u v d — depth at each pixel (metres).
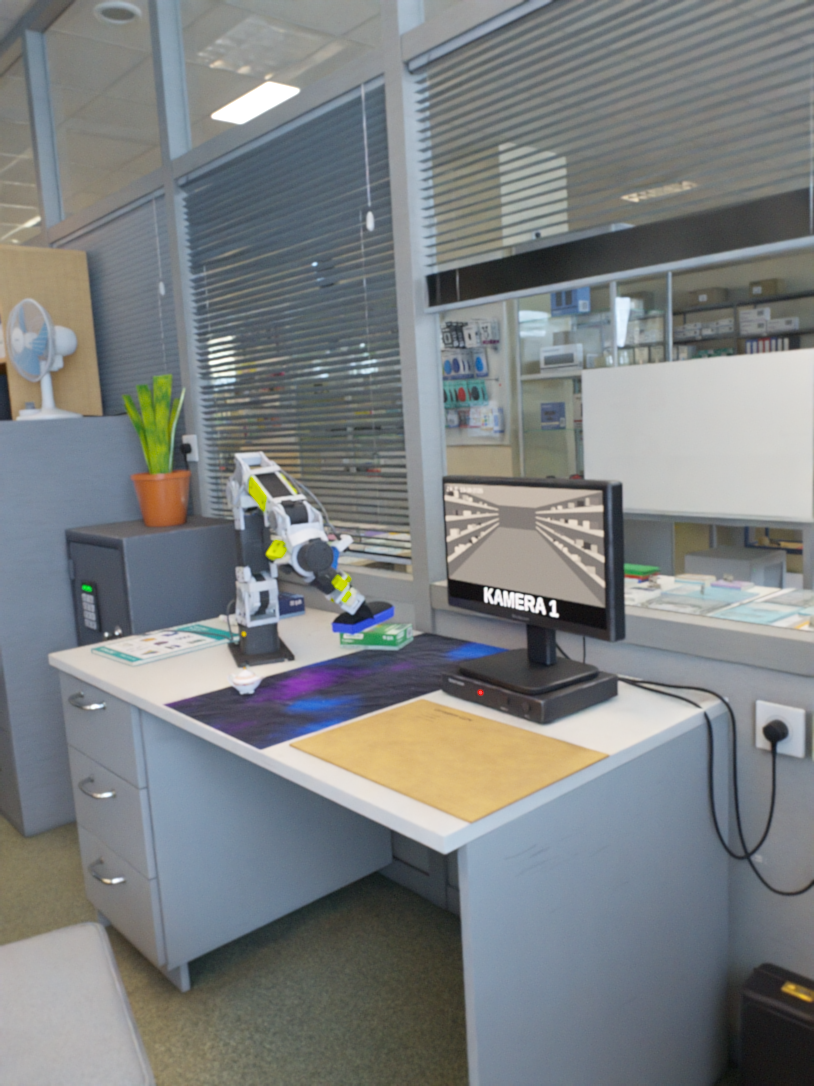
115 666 2.009
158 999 1.982
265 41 3.899
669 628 1.660
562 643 1.876
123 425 2.936
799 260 10.693
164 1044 1.835
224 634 2.208
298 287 2.416
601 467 4.601
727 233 1.479
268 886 2.122
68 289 3.297
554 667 1.610
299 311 2.426
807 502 3.802
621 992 1.410
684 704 1.545
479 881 1.163
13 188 5.963
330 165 2.236
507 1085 1.235
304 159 2.311
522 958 1.235
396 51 1.979
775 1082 1.410
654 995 1.477
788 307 10.873
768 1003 1.400
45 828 2.860
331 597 1.830
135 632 2.451
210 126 4.965
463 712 1.556
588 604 1.463
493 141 5.530
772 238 1.424
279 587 2.685
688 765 1.494
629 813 1.386
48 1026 1.217
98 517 2.903
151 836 1.920
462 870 1.155
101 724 2.007
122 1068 1.129
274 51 4.010
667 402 4.253
